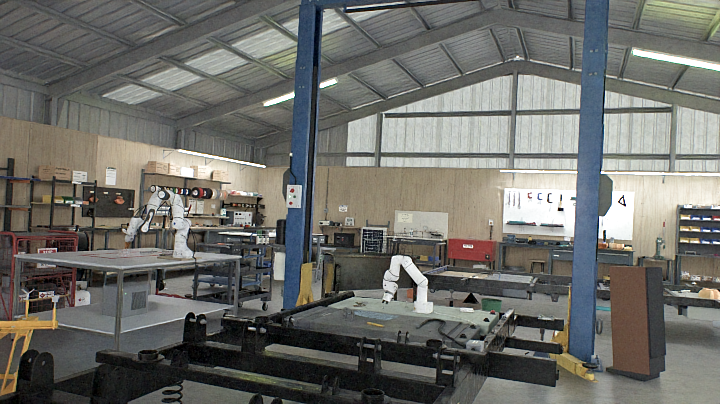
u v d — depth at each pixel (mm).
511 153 11290
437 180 11872
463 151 11931
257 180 13534
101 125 9403
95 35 7198
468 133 11920
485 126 11771
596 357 5402
